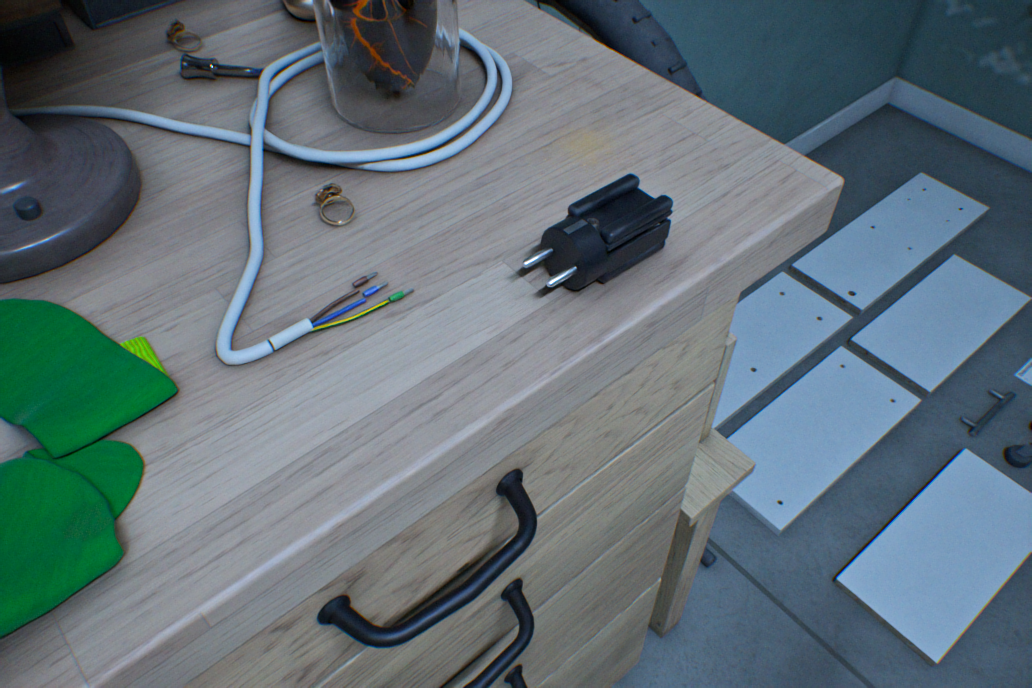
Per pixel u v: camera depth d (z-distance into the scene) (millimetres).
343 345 427
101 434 381
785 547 1320
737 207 499
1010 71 1892
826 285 1688
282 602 368
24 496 356
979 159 1993
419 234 484
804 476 1386
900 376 1542
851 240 1778
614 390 549
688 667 1196
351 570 457
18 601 319
